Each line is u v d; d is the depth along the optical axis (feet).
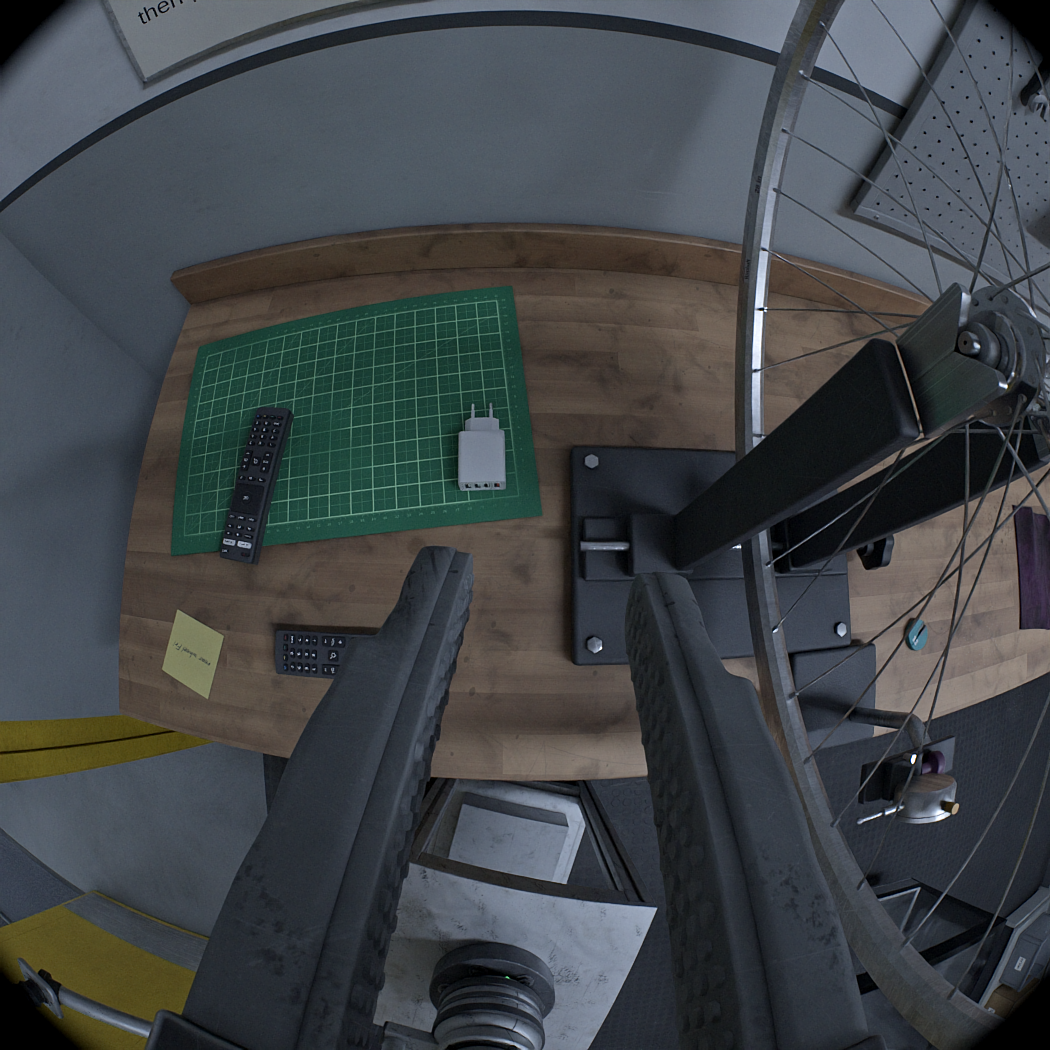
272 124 1.120
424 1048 1.035
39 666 1.562
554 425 1.751
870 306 1.876
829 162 1.205
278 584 1.599
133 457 2.513
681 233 1.746
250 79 0.903
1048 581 1.590
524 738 1.488
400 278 1.923
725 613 1.519
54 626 1.734
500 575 1.619
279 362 1.810
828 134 1.082
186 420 1.749
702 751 0.188
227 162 1.228
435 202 1.621
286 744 1.459
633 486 1.622
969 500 0.692
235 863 3.725
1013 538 1.664
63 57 0.406
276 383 1.785
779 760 0.180
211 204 1.411
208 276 1.755
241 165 1.263
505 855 3.199
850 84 0.838
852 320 1.931
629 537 1.486
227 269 1.740
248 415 1.750
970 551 1.647
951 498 0.728
